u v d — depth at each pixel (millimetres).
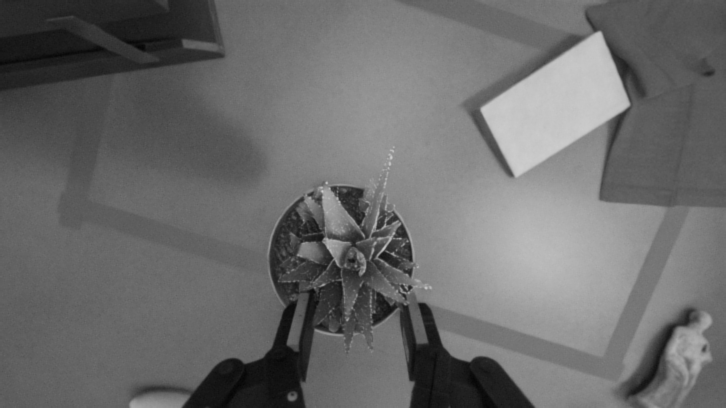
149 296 463
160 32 409
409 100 435
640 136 442
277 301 468
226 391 114
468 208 456
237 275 462
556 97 418
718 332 489
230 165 441
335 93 432
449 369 122
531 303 477
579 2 423
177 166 440
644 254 471
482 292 473
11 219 445
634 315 482
